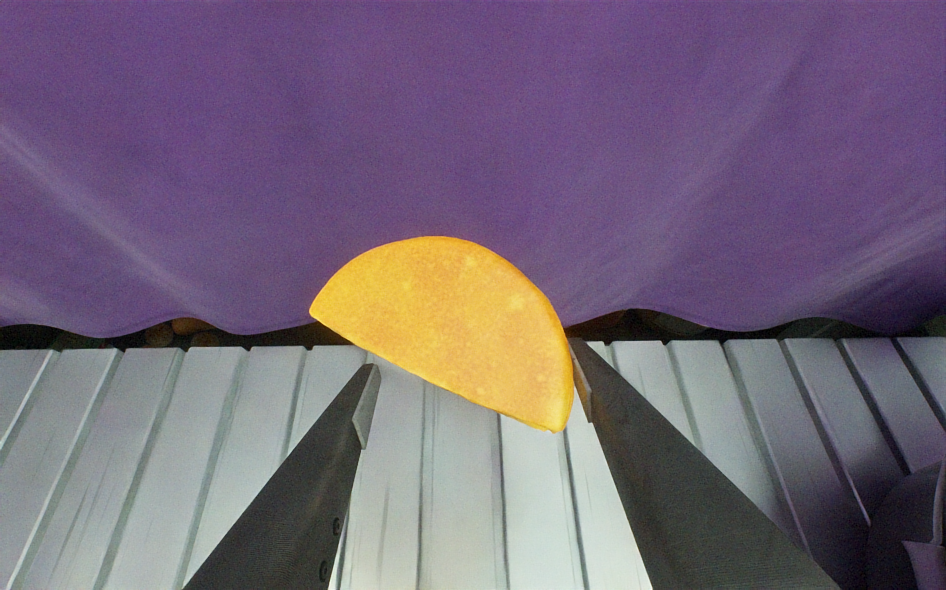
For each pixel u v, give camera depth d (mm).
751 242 314
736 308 377
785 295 350
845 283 350
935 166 234
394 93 199
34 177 245
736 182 270
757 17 168
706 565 61
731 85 195
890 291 370
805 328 1079
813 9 174
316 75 198
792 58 194
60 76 179
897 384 385
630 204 257
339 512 92
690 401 371
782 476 341
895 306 381
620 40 165
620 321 1236
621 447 85
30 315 375
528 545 311
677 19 162
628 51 170
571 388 111
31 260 293
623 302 403
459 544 311
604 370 110
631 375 383
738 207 290
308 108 215
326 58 190
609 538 315
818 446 354
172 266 298
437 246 112
